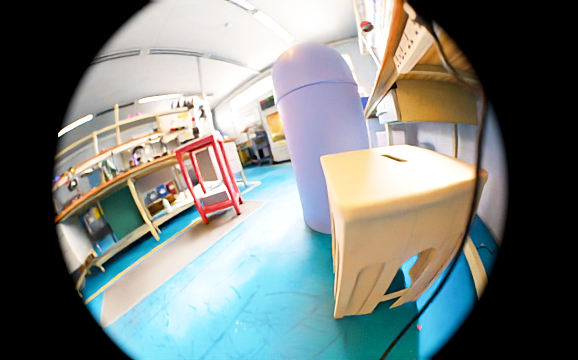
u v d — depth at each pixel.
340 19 0.971
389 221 0.113
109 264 0.493
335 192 0.145
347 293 0.182
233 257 0.657
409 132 1.309
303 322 0.279
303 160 0.589
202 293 0.428
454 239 0.091
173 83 1.937
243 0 0.498
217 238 0.861
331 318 0.266
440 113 0.188
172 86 2.025
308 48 0.348
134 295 0.301
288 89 0.461
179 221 1.339
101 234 0.642
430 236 0.103
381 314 0.206
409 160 0.170
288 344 0.210
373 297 0.179
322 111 0.446
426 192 0.084
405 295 0.165
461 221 0.075
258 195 1.529
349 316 0.251
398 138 0.941
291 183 1.640
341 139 0.472
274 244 0.702
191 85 2.444
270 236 0.779
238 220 1.061
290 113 0.525
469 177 0.053
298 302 0.358
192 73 1.972
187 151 1.044
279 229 0.827
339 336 0.198
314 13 0.906
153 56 0.811
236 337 0.240
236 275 0.531
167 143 1.482
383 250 0.128
